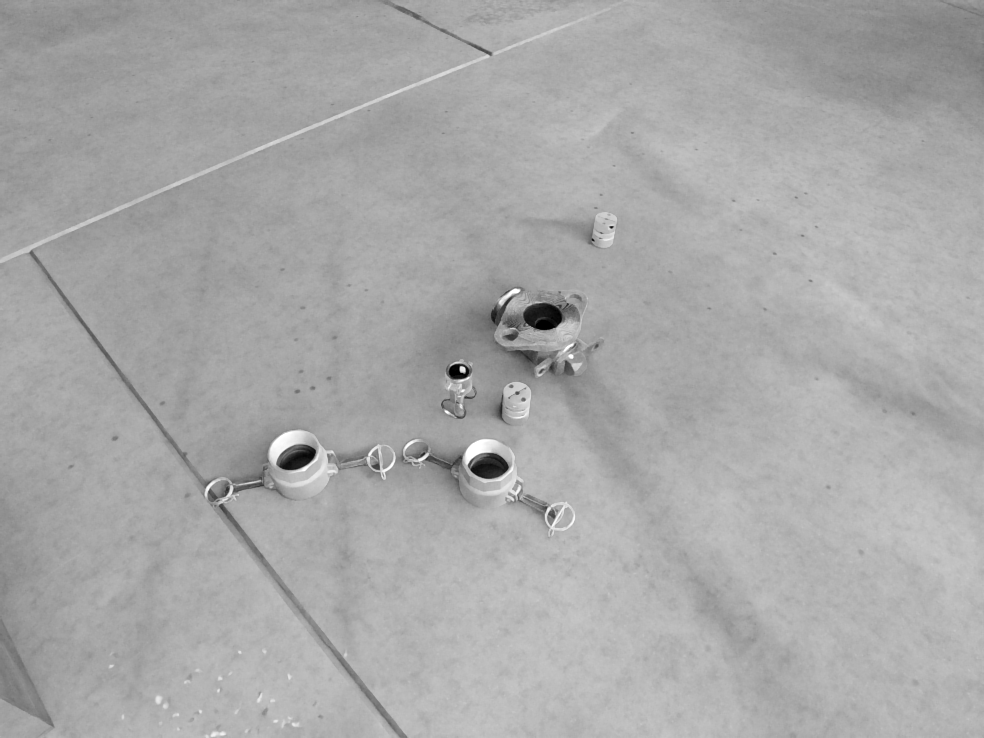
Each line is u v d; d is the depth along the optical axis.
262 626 0.679
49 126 1.282
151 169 1.193
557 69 1.485
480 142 1.278
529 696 0.644
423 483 0.794
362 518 0.762
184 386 0.876
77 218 1.097
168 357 0.907
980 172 1.280
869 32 1.697
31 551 0.720
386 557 0.732
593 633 0.685
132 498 0.767
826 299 1.024
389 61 1.486
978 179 1.264
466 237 1.091
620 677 0.657
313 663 0.657
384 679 0.650
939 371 0.935
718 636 0.686
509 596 0.708
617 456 0.827
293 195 1.152
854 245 1.113
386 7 1.681
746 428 0.860
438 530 0.755
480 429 0.847
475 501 0.767
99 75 1.420
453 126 1.313
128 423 0.835
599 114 1.361
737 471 0.817
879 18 1.764
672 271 1.053
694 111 1.384
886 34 1.695
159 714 0.620
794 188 1.215
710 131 1.334
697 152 1.281
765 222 1.145
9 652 0.589
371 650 0.667
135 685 0.636
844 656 0.675
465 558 0.734
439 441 0.833
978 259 1.103
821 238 1.122
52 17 1.615
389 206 1.139
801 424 0.867
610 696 0.646
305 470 0.740
